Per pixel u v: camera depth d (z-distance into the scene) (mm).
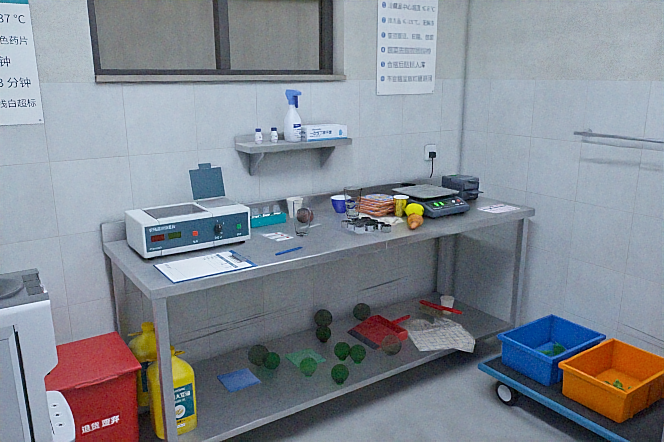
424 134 3278
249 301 2840
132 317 2512
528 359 2575
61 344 2258
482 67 3246
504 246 3302
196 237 2211
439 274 3531
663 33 2422
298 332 3004
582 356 2500
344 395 2780
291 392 2441
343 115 2928
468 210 2845
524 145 3087
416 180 3286
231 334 2821
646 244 2613
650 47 2474
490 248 3392
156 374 2090
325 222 2673
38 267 2250
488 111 3256
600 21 2641
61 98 2171
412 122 3206
